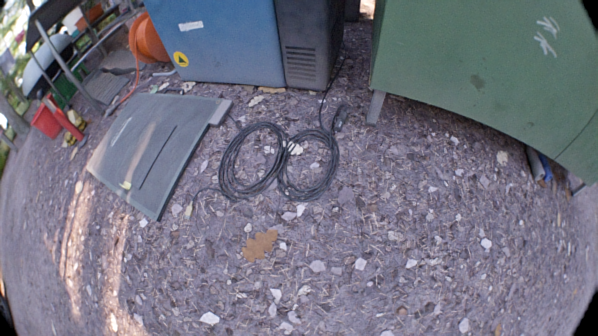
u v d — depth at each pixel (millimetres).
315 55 453
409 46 282
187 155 492
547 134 221
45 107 571
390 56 315
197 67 596
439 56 269
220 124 546
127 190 455
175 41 508
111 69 854
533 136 259
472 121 492
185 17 423
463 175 407
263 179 456
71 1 404
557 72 113
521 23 119
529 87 192
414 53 289
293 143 497
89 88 779
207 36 475
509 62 191
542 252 232
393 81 358
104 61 896
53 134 703
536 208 307
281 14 378
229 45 490
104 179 483
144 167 483
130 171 482
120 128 595
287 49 460
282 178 451
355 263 349
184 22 439
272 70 535
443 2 187
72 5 494
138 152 514
